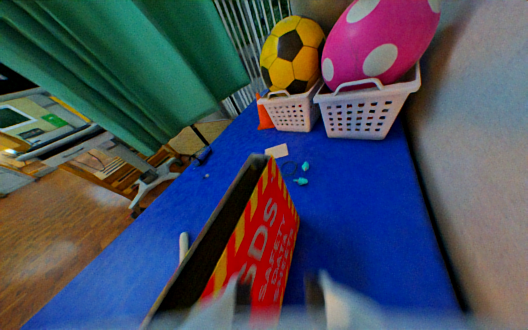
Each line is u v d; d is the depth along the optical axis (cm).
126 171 204.3
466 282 29.2
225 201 22.3
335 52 44.3
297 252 39.1
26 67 74.6
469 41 34.6
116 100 97.4
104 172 205.4
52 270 139.8
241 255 18.4
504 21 27.9
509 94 24.7
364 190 44.6
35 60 75.3
